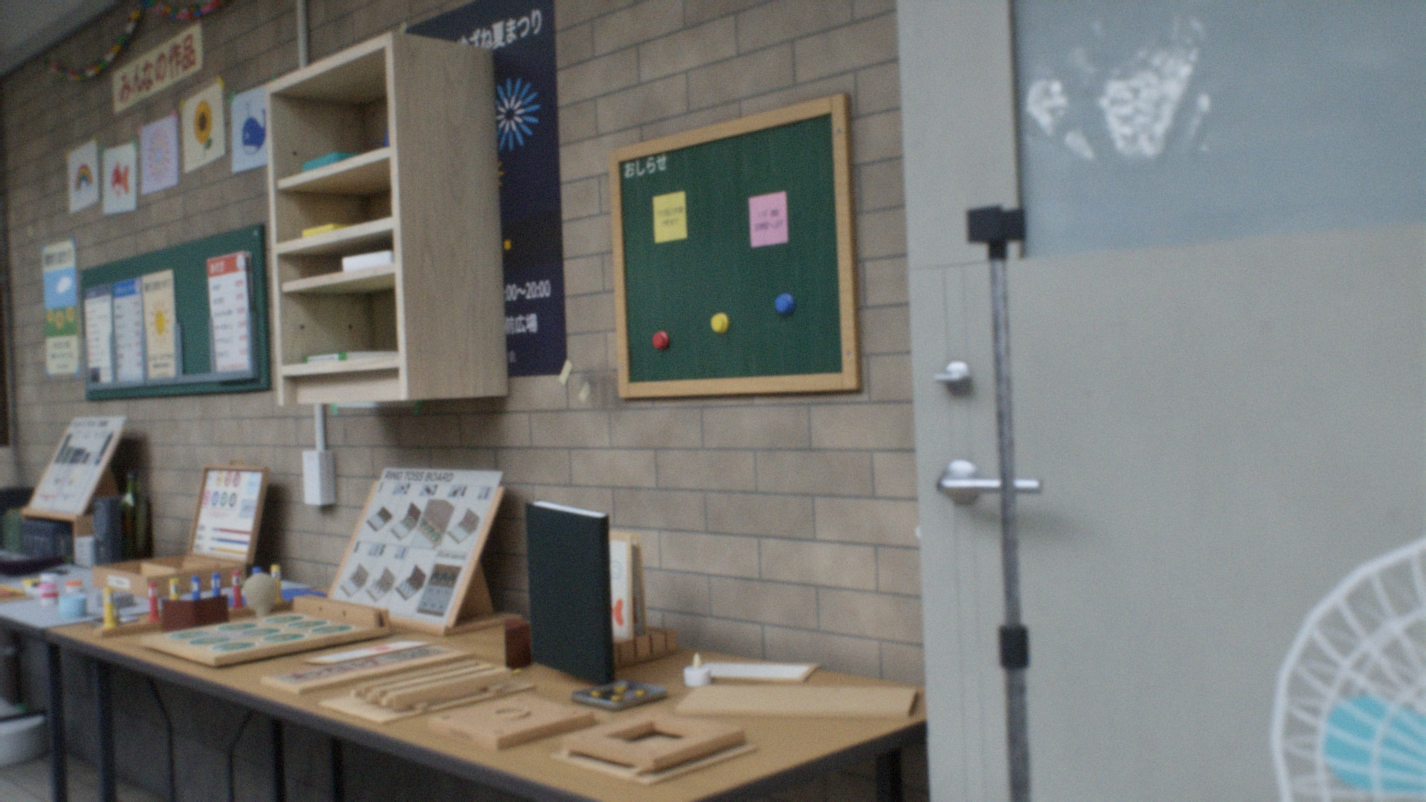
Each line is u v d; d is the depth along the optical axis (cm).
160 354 365.4
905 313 184.2
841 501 193.7
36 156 438.6
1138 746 142.2
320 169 257.7
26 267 449.6
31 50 431.0
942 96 153.3
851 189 189.8
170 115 359.6
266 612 261.5
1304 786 132.5
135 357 378.7
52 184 428.3
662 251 218.5
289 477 317.1
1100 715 144.5
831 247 192.5
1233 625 136.0
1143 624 141.5
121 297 385.0
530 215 244.8
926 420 155.7
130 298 380.1
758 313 203.4
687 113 214.1
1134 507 141.7
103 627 248.8
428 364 239.6
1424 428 125.3
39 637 262.1
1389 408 127.0
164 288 361.4
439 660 208.7
